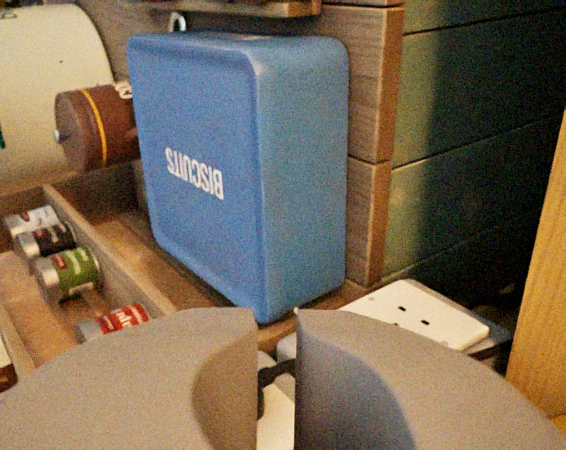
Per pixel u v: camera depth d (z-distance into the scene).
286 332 0.478
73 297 0.686
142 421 0.061
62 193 0.832
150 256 0.927
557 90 0.570
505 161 0.561
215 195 0.483
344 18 0.415
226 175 0.456
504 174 0.569
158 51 0.495
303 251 0.459
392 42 0.396
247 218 0.448
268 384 0.337
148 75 0.528
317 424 0.096
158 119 0.537
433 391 0.068
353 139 0.444
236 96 0.410
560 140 0.307
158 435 0.058
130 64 0.551
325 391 0.092
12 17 0.799
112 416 0.062
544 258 0.335
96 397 0.066
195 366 0.076
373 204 0.449
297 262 0.460
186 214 0.546
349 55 0.422
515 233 0.629
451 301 0.444
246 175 0.430
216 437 0.086
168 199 0.573
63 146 0.695
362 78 0.417
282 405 0.338
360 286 0.492
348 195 0.468
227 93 0.419
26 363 0.451
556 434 0.059
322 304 0.506
